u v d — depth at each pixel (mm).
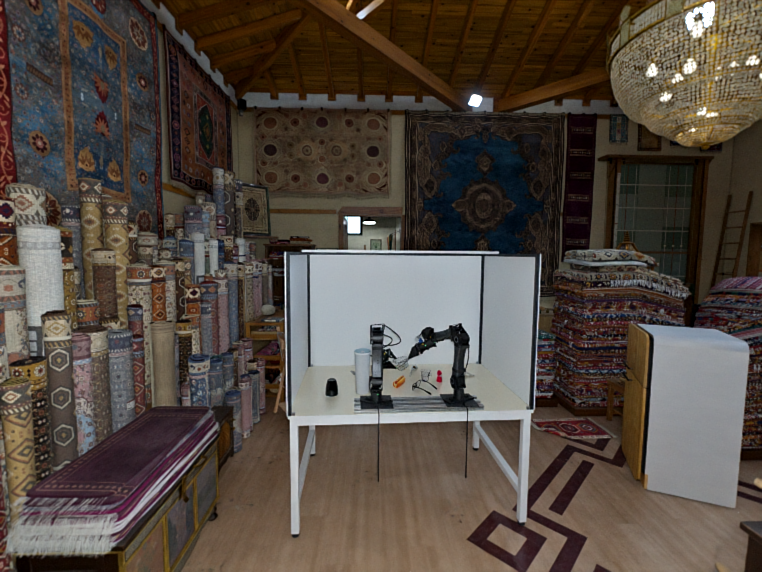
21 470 1621
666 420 2504
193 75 4526
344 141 6130
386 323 2984
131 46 3348
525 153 6234
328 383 2340
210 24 4504
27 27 2331
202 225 3887
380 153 6170
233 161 5958
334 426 3488
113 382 2261
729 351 2345
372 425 3515
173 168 4079
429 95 6156
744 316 3692
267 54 5276
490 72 5743
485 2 4631
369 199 6280
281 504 2400
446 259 2981
